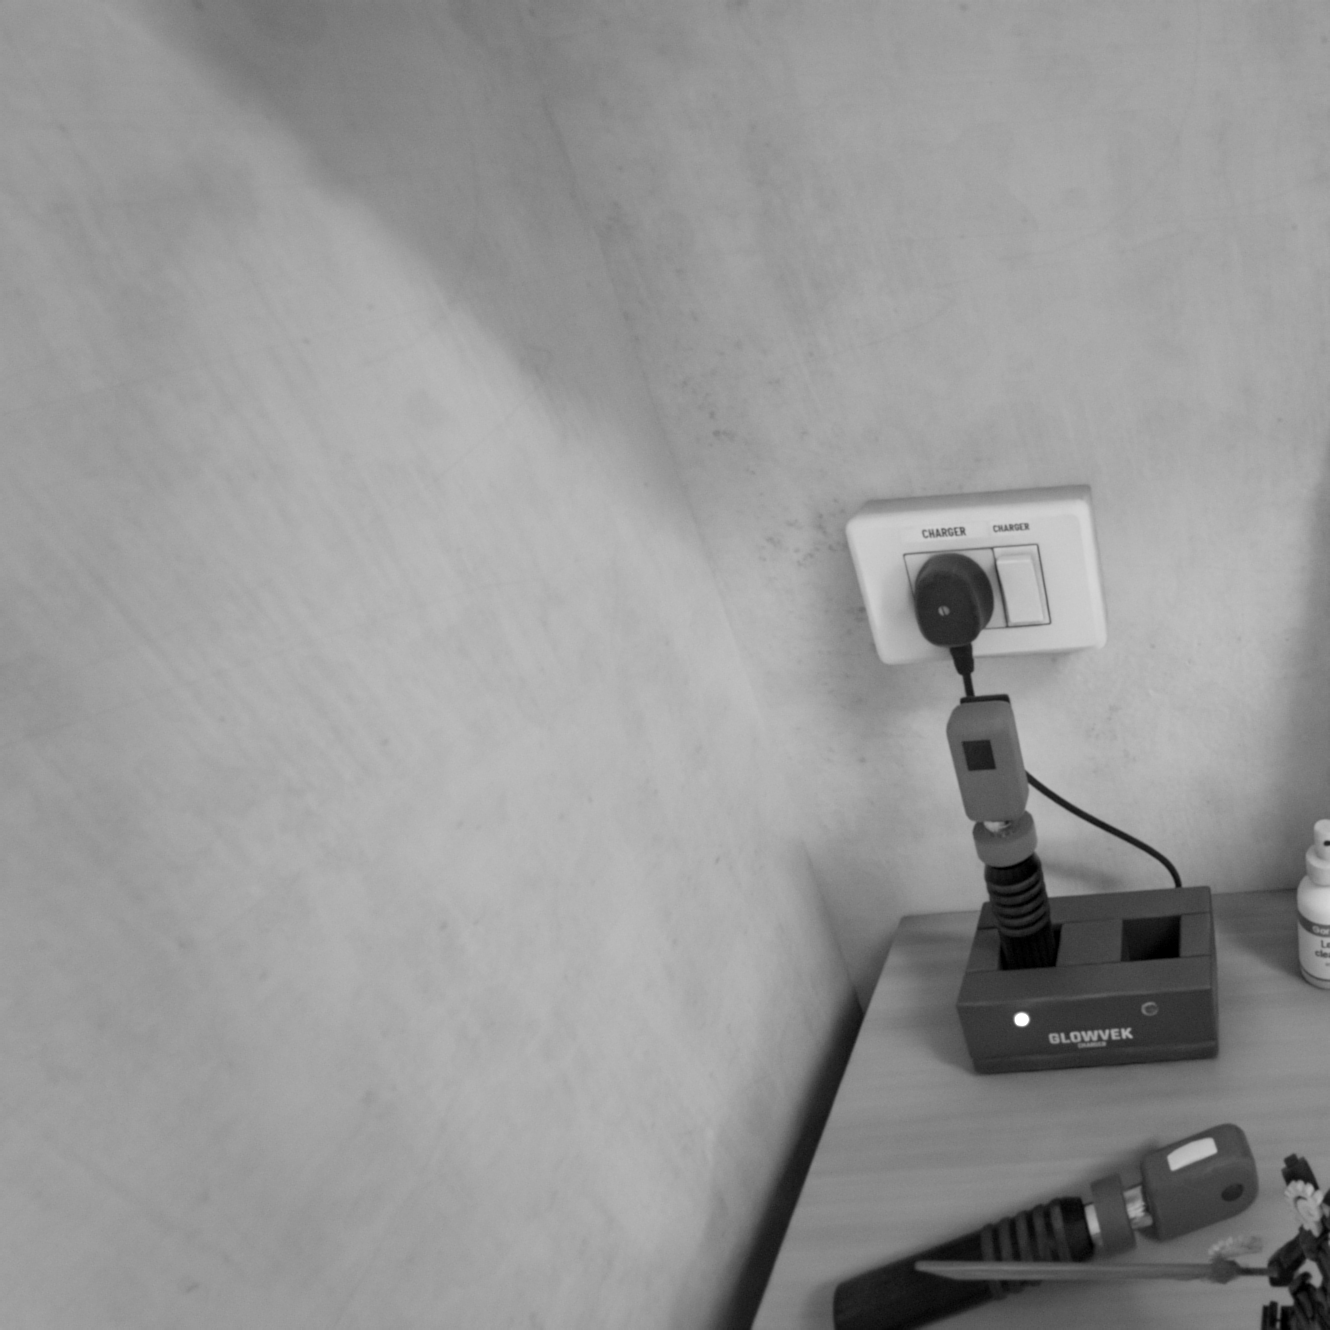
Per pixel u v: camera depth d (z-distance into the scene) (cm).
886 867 66.6
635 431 49.8
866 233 48.0
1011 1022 53.7
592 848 44.2
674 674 51.7
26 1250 23.2
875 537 51.3
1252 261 49.2
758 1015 57.7
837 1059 68.0
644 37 44.0
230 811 28.6
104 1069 25.0
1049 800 64.4
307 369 32.0
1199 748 62.8
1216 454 53.8
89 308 25.9
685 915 51.1
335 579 32.5
